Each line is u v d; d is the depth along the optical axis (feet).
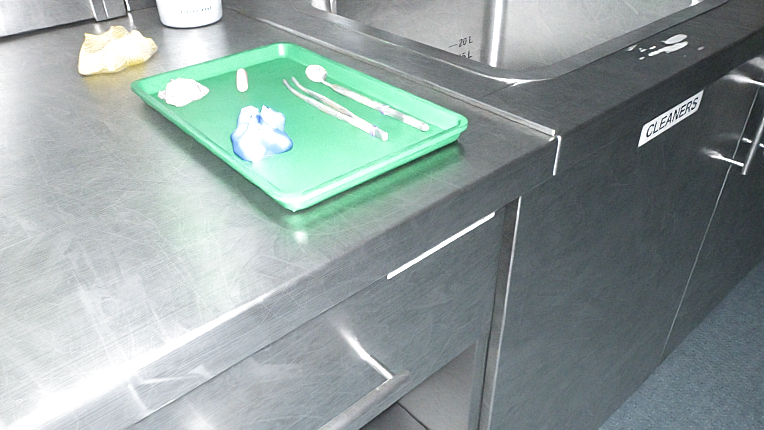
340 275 1.251
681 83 2.039
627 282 2.916
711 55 2.131
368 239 1.272
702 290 4.108
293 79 1.910
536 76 1.985
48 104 1.890
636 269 2.924
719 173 3.180
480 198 1.490
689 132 2.604
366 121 1.719
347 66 1.956
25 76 2.096
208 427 1.335
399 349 1.744
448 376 2.458
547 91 1.893
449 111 1.654
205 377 1.113
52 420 0.930
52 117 1.809
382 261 1.328
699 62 2.080
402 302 1.648
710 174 3.078
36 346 1.033
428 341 1.839
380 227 1.303
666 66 2.048
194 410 1.282
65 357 1.011
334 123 1.712
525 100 1.840
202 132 1.682
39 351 1.023
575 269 2.394
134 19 2.642
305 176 1.470
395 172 1.496
